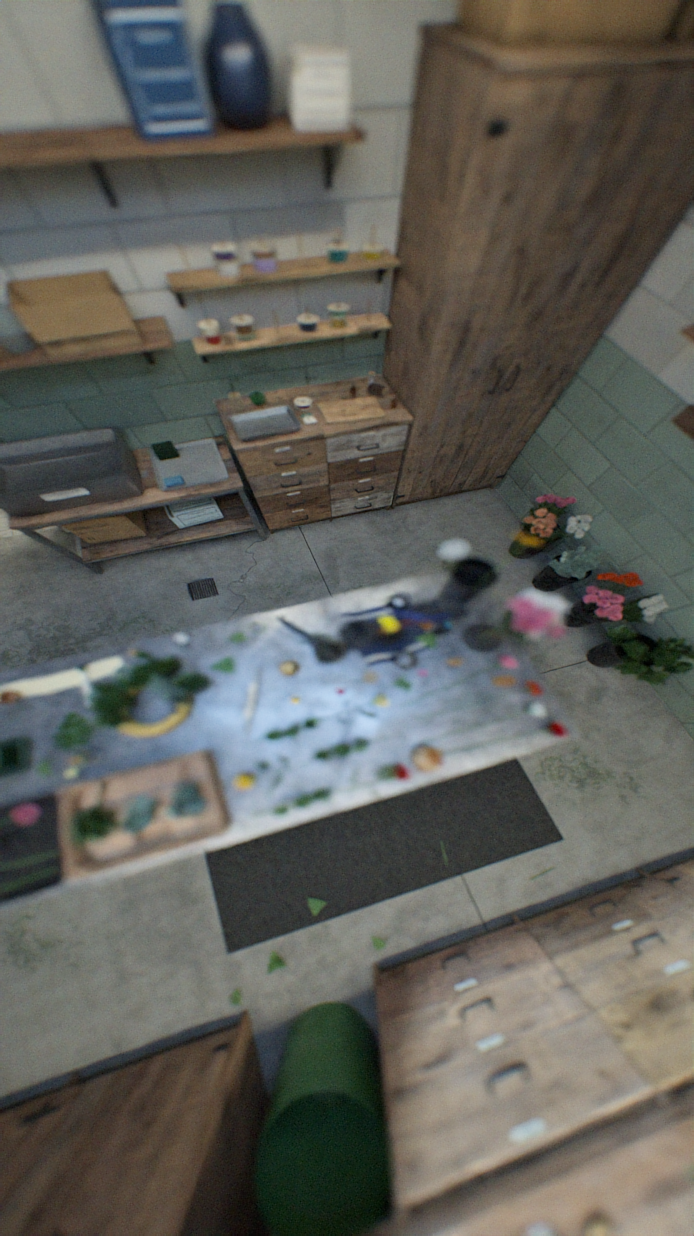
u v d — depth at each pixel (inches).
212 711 46.30
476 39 33.90
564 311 56.39
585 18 31.89
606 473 72.81
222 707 46.53
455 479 96.05
